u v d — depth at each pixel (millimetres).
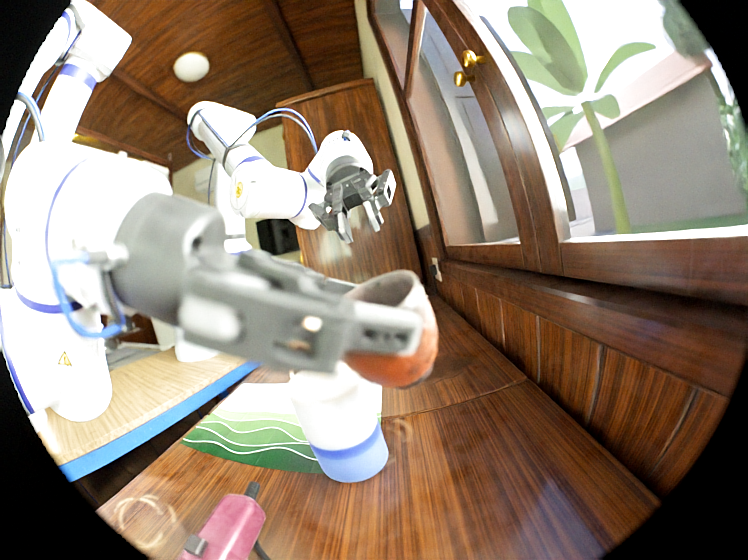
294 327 94
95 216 52
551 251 217
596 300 128
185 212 89
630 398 79
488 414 202
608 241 131
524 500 76
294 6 953
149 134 1517
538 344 242
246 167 334
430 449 175
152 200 81
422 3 317
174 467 116
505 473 113
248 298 62
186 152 2176
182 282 77
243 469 151
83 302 51
